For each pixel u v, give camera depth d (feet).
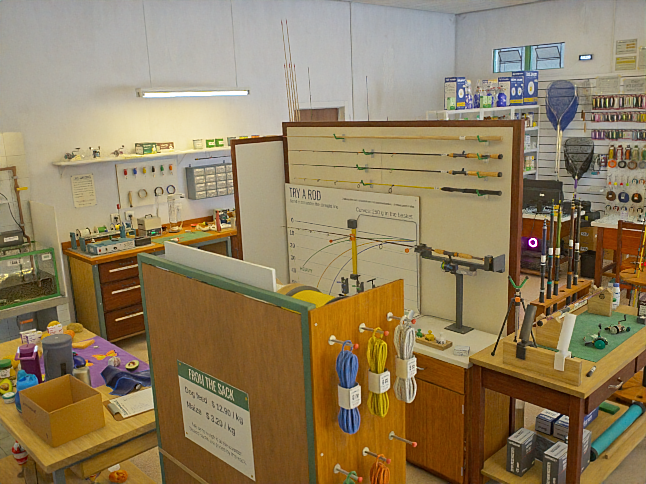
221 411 6.581
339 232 14.153
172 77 20.545
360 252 13.777
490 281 11.498
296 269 15.549
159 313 7.236
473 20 30.237
